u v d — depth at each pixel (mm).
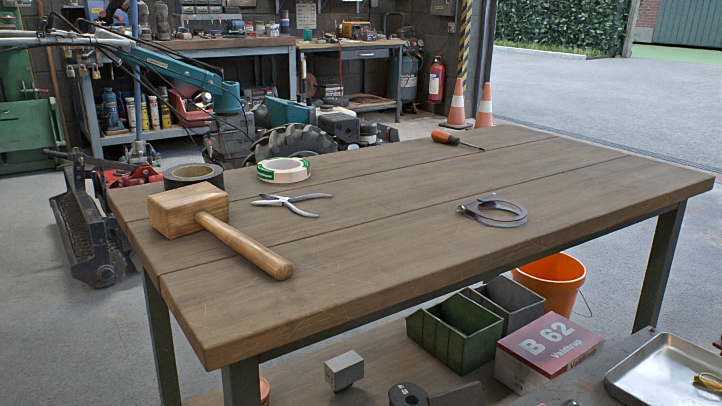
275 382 1375
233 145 2759
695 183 1172
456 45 5218
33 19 3897
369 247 853
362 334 1573
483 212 996
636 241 2755
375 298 733
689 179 1191
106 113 3811
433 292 844
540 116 5622
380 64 5691
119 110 4100
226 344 621
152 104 3881
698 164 4047
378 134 3124
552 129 5063
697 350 1027
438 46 5432
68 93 4166
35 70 4000
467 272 826
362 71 5593
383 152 1369
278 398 1321
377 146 1423
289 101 2789
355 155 1341
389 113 5669
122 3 3542
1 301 2159
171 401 1247
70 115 4221
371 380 1386
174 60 2495
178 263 796
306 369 1424
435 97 5394
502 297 1681
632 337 1104
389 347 1516
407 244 865
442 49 5392
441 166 1262
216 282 745
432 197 1068
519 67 9490
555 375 1266
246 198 1055
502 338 1505
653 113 5831
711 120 5527
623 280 2373
